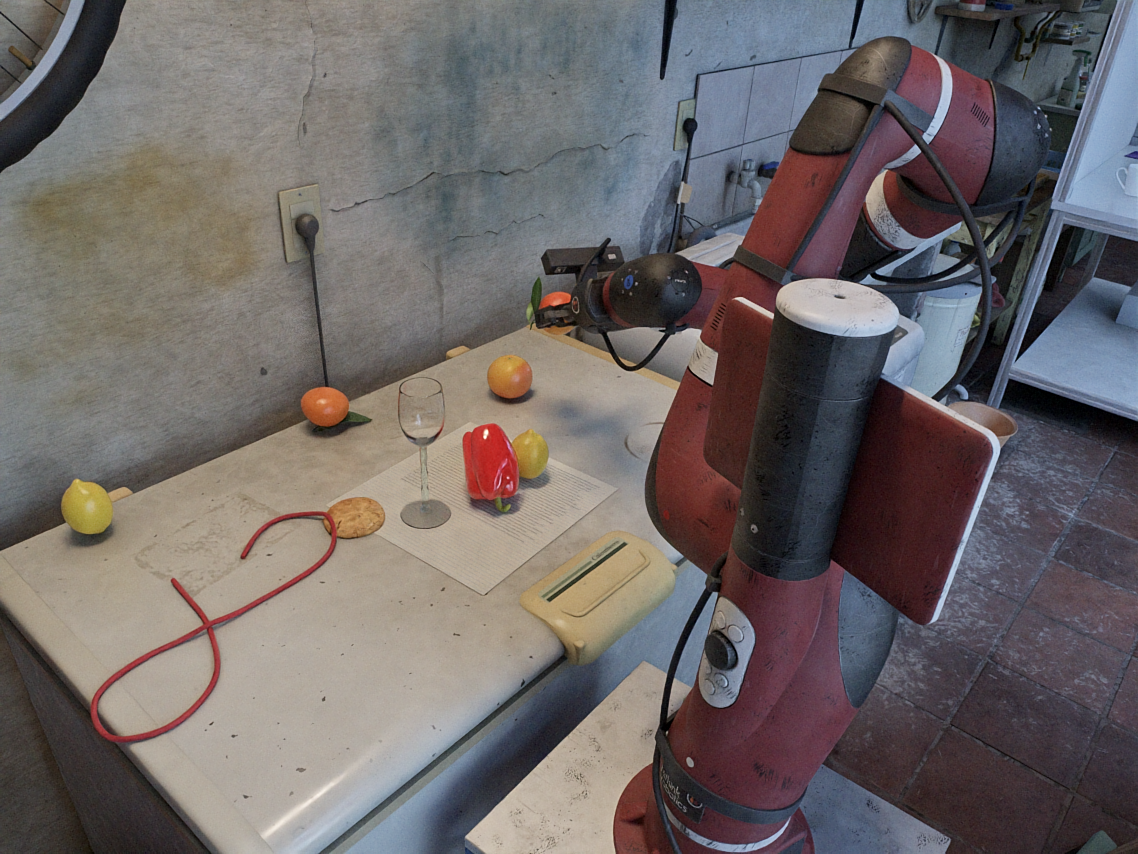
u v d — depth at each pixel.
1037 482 3.094
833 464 0.626
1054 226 3.080
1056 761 2.067
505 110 1.712
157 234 1.277
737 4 2.170
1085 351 3.503
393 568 1.164
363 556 1.180
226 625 1.059
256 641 1.040
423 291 1.732
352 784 0.889
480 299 1.869
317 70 1.372
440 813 1.026
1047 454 3.261
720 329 0.841
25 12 1.044
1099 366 3.392
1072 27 4.183
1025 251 3.837
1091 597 2.581
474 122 1.663
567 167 1.919
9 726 1.397
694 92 2.175
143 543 1.179
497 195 1.787
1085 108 2.867
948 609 2.505
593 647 1.089
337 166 1.469
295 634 1.053
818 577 0.689
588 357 1.717
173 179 1.264
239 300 1.425
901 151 0.777
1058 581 2.636
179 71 1.211
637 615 1.149
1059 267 4.620
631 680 1.107
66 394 1.265
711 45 2.153
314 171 1.438
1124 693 2.263
